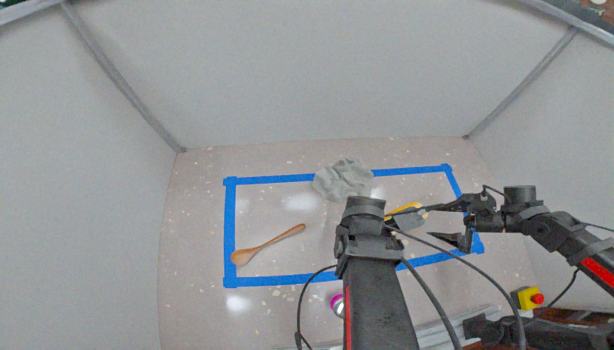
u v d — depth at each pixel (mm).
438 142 742
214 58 380
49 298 168
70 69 243
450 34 342
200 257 497
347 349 128
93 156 324
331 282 474
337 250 280
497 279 456
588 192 324
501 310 399
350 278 201
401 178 649
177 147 653
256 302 439
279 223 561
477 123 679
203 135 635
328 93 519
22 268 148
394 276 198
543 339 174
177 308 412
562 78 343
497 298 422
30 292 145
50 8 161
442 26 325
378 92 524
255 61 403
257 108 550
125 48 306
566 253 192
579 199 348
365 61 424
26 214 177
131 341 273
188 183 620
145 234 458
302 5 288
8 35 121
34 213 190
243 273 480
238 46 361
